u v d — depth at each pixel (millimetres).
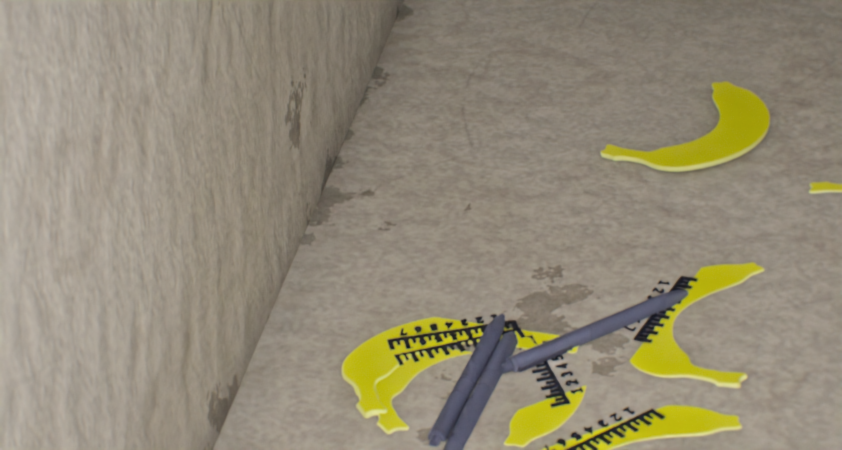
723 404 1195
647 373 1231
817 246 1350
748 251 1351
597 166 1475
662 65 1621
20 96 882
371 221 1427
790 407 1186
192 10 1140
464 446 1177
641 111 1550
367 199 1456
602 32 1688
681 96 1568
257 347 1290
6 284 868
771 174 1445
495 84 1612
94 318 983
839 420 1170
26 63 888
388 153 1518
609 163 1478
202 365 1170
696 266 1339
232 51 1226
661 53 1642
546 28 1703
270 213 1323
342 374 1254
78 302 960
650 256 1355
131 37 1033
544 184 1457
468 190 1457
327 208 1449
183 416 1133
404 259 1376
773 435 1163
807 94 1556
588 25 1703
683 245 1365
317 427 1206
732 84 1581
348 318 1313
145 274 1062
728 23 1686
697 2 1730
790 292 1301
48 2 914
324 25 1471
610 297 1312
